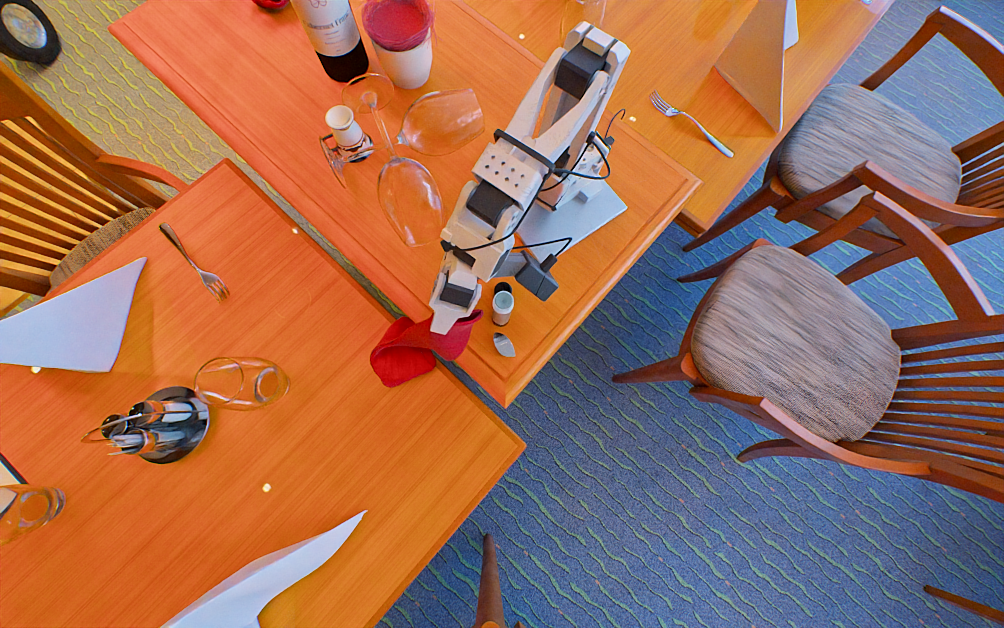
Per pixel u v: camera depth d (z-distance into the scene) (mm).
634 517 1253
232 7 645
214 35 630
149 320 626
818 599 1207
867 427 871
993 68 958
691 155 728
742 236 1513
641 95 759
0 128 729
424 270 537
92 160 815
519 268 365
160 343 617
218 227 669
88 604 527
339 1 503
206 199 682
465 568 1206
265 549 549
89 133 1561
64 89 1611
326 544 513
